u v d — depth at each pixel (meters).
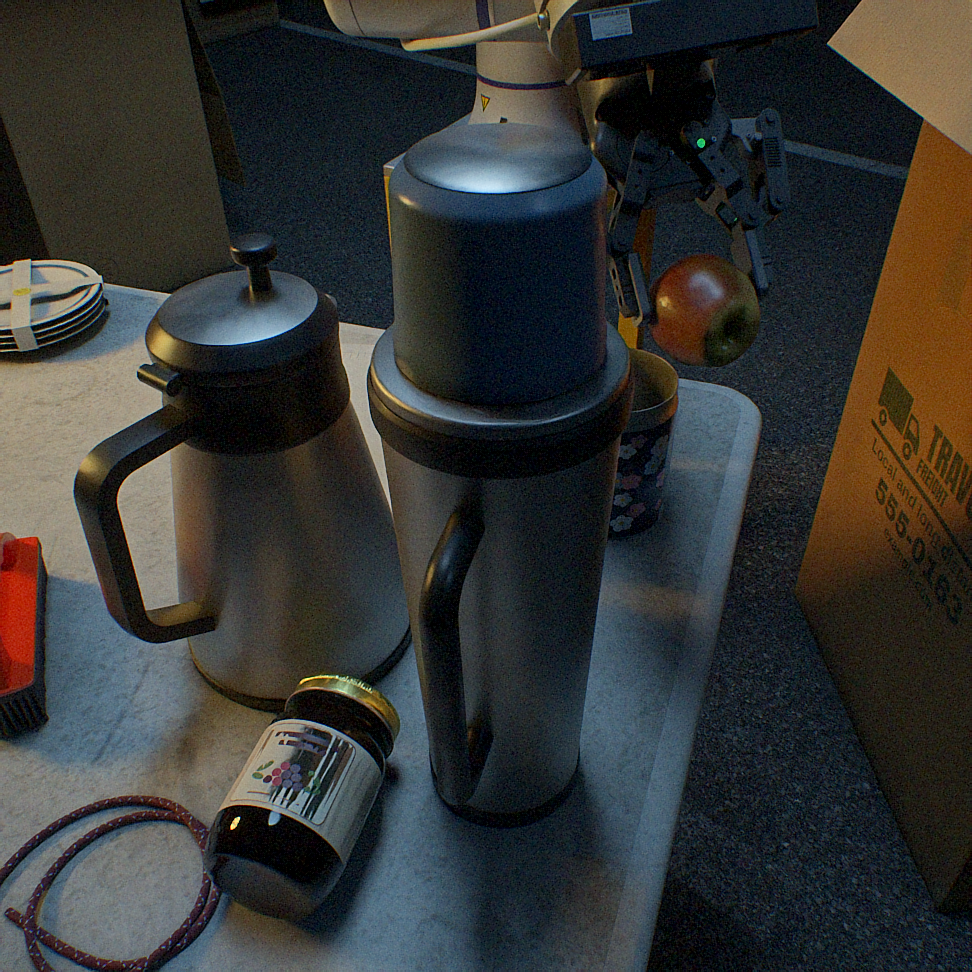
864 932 1.257
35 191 2.356
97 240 2.526
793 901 1.291
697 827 1.380
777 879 1.316
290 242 2.996
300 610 0.600
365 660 0.647
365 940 0.524
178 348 0.513
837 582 1.541
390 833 0.574
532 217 0.333
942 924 1.264
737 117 3.847
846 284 2.694
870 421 1.387
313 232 3.053
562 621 0.461
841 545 1.518
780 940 1.251
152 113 2.485
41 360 1.020
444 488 0.399
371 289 2.733
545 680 0.486
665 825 0.576
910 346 1.259
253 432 0.534
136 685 0.668
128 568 0.536
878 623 1.397
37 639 0.654
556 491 0.399
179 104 2.526
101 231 2.523
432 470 0.395
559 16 0.522
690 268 0.507
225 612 0.604
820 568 1.609
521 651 0.464
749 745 1.488
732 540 0.777
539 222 0.335
